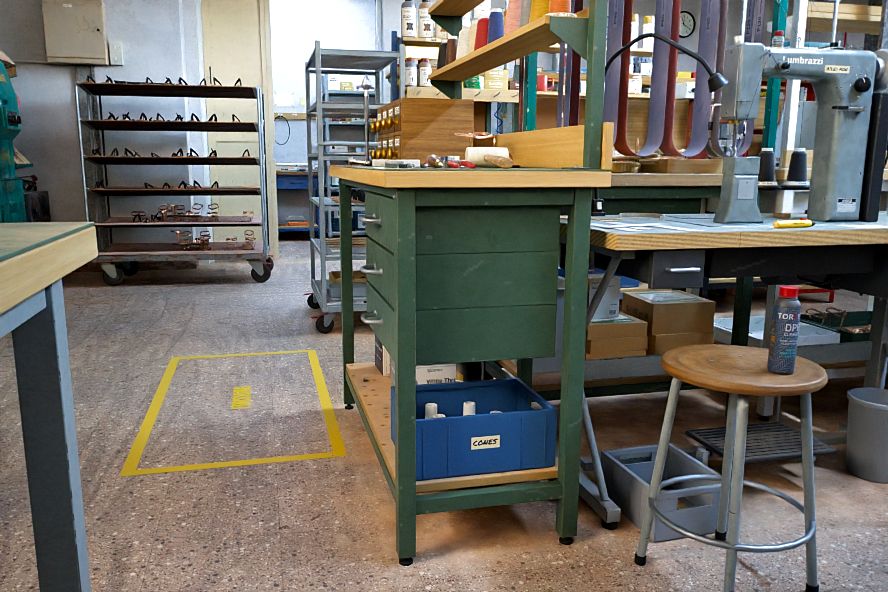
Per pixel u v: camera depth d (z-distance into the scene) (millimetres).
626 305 2771
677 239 1643
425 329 1612
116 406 2731
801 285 4821
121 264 5771
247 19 6351
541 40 1734
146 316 4309
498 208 1602
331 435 2452
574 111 2296
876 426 2083
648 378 2465
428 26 4149
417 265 1581
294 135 8532
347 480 2109
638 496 1826
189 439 2412
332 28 8416
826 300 4944
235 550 1727
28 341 707
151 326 4050
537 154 1940
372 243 1879
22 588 1568
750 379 1413
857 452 2139
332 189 8295
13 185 4502
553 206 1632
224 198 6578
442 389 1947
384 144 2430
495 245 1616
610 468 1960
